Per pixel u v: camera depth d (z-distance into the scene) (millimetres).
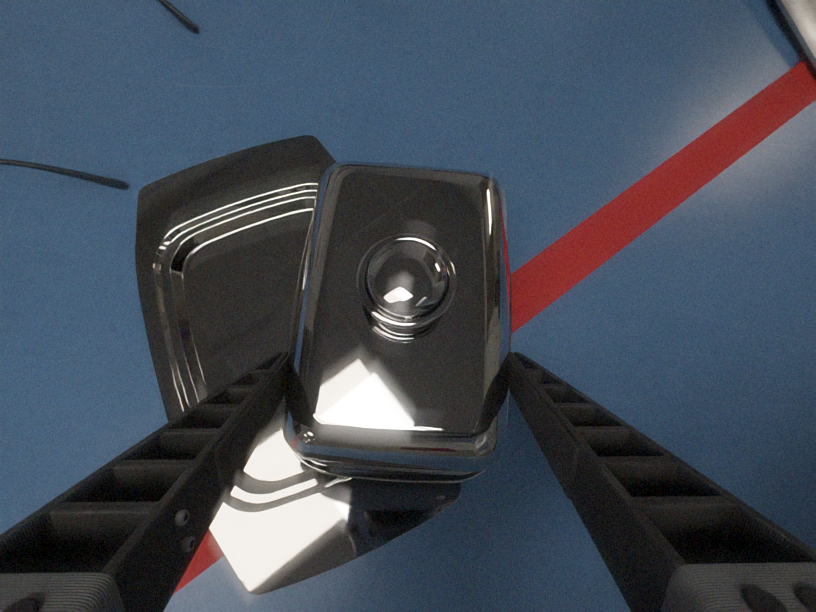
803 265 188
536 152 199
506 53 215
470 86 208
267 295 173
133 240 178
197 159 191
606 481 72
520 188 193
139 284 162
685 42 222
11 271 172
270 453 156
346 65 209
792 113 211
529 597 147
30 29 207
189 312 169
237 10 216
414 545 150
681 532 67
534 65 214
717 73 217
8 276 172
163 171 188
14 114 193
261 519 141
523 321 175
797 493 160
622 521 66
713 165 201
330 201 131
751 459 163
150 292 162
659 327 177
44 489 150
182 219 171
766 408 169
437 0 223
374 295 106
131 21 211
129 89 200
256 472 154
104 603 51
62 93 198
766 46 223
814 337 178
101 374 162
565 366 171
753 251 189
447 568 148
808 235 192
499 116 204
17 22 208
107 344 166
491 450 115
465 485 156
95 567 67
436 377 116
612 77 213
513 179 194
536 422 105
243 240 179
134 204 183
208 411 96
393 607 144
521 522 154
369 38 214
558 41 219
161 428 87
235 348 166
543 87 210
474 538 151
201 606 142
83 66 202
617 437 88
